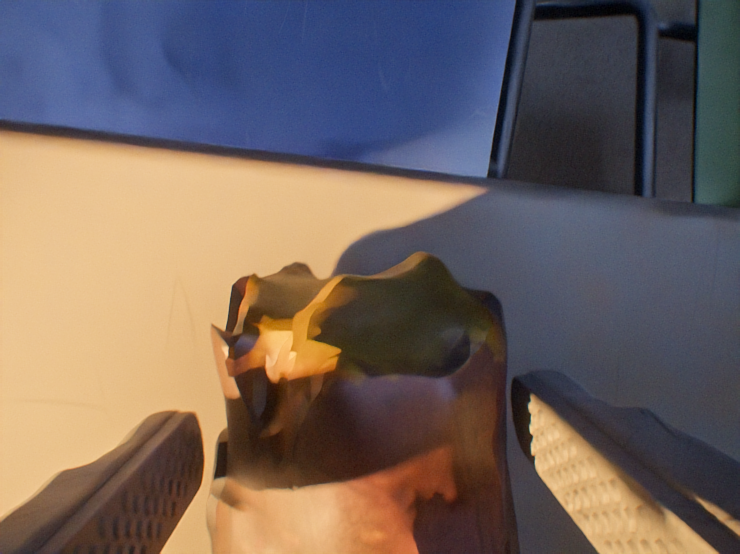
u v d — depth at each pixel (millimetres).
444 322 128
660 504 72
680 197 1093
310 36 456
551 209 185
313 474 115
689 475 76
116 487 95
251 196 161
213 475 141
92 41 415
